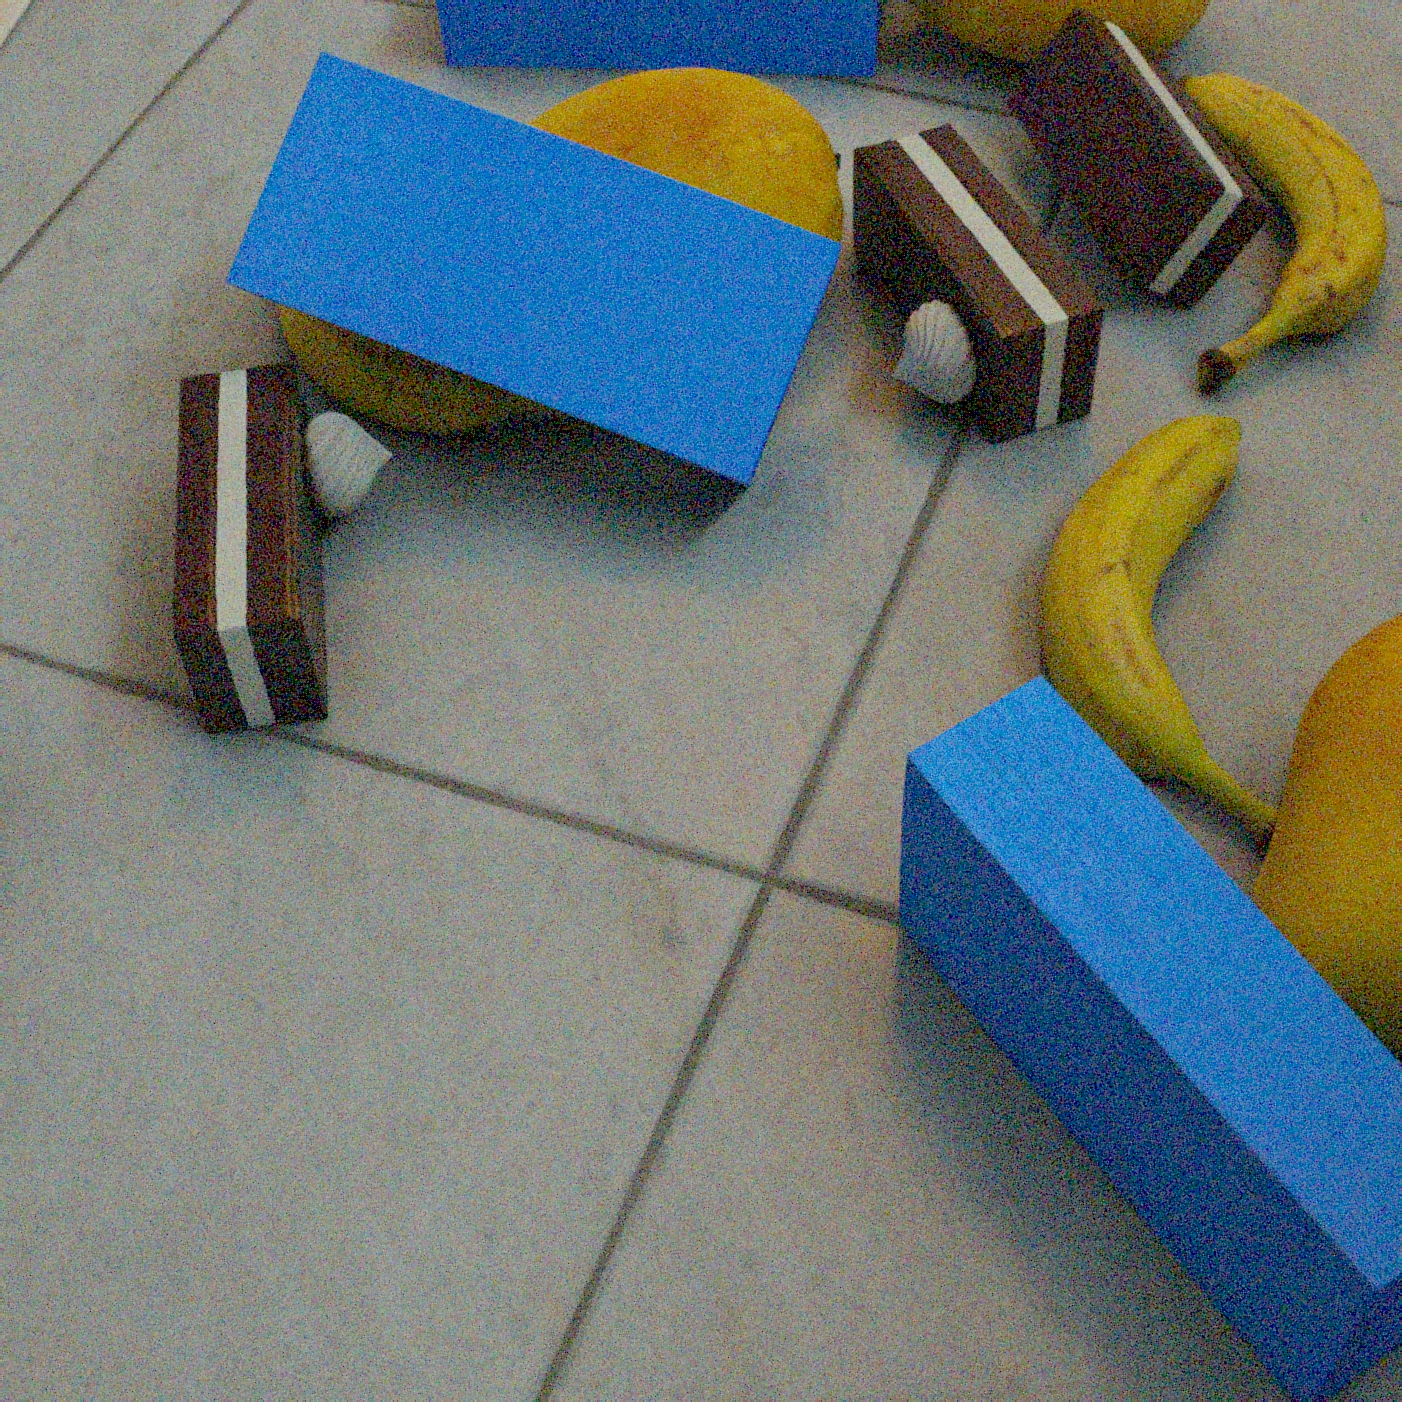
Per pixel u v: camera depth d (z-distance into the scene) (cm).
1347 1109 50.1
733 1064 61.5
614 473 76.3
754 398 71.0
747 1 88.2
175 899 65.8
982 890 57.0
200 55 94.4
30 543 75.6
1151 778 67.1
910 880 61.3
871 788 67.3
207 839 67.1
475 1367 56.0
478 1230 58.5
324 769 68.7
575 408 71.3
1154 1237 57.4
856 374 79.0
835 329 80.6
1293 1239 49.9
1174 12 86.5
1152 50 84.0
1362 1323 48.9
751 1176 59.2
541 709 69.8
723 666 70.6
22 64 95.0
